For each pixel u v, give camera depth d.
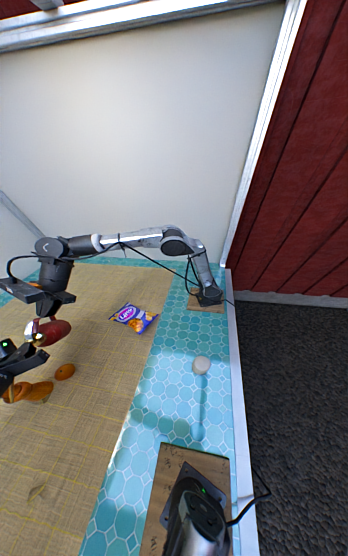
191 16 0.295
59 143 0.503
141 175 0.547
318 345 1.143
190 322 0.584
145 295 0.701
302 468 0.716
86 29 0.312
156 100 0.394
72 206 0.698
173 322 0.587
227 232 0.669
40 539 0.266
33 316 0.637
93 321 0.605
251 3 0.275
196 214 0.641
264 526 0.612
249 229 0.843
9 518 0.282
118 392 0.423
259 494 0.668
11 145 0.528
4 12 0.393
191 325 0.574
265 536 0.596
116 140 0.474
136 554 0.253
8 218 0.741
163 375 0.451
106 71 0.367
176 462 0.319
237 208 0.574
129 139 0.467
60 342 0.543
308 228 0.777
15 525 0.277
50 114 0.446
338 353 1.094
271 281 1.175
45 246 0.318
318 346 1.137
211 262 0.873
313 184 0.632
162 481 0.302
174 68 0.349
